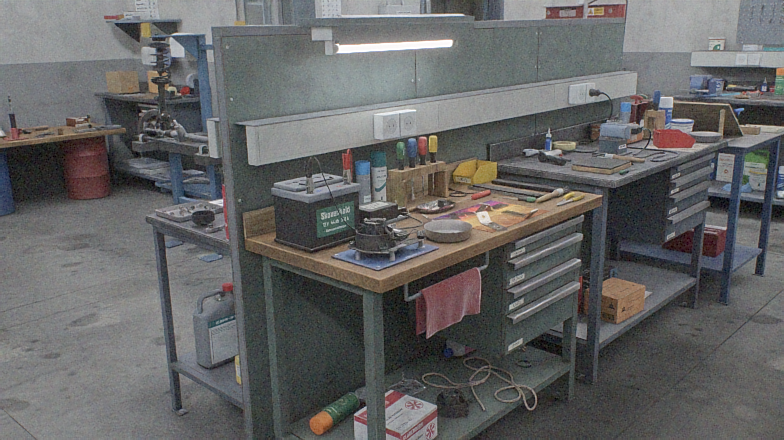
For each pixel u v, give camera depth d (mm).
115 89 6850
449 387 2698
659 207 3364
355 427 2331
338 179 2195
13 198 6600
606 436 2683
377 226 1989
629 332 3563
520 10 6551
